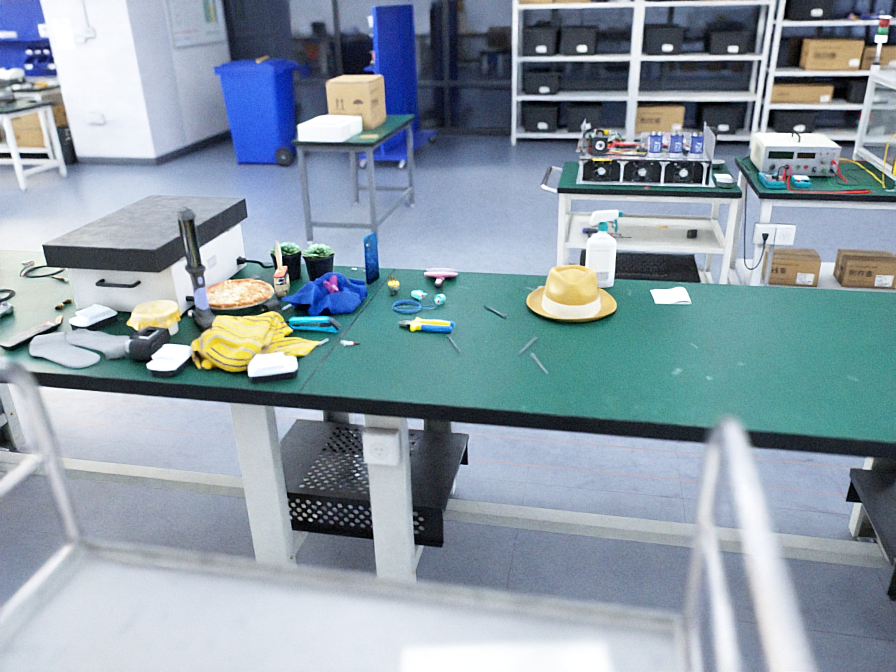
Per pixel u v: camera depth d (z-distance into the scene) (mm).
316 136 5138
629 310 2228
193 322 2217
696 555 887
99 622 977
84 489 2818
